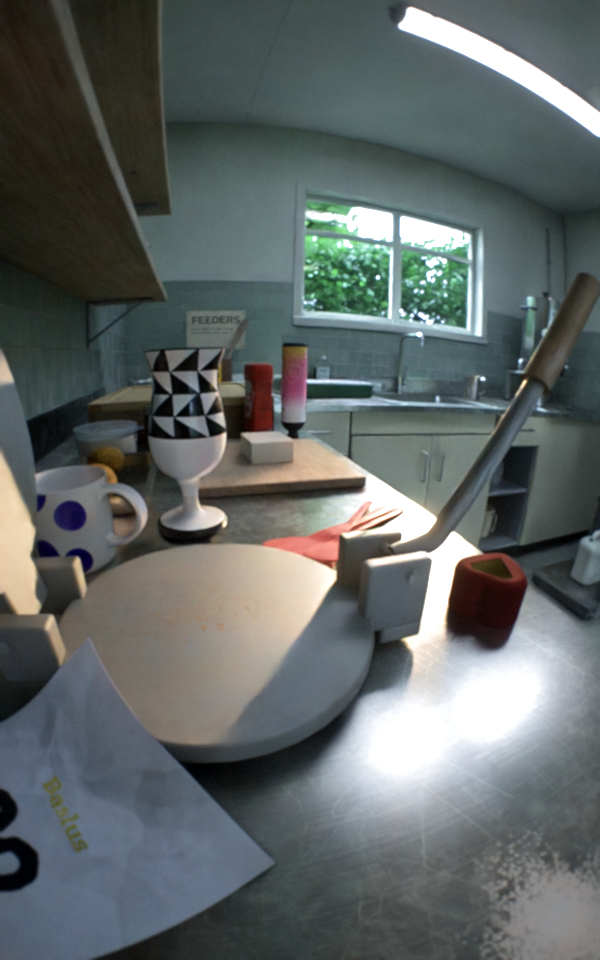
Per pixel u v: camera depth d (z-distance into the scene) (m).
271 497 0.526
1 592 0.167
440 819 0.129
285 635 0.219
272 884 0.101
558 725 0.170
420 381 2.291
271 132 1.616
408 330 2.171
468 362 2.361
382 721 0.191
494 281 2.242
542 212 2.169
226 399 0.846
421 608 0.248
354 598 0.257
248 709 0.165
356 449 1.644
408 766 0.161
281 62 1.022
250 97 1.298
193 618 0.230
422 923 0.080
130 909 0.078
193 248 1.748
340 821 0.132
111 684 0.156
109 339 1.403
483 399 2.232
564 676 0.207
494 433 0.255
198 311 1.851
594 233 1.996
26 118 0.148
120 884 0.089
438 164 1.893
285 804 0.141
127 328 1.782
